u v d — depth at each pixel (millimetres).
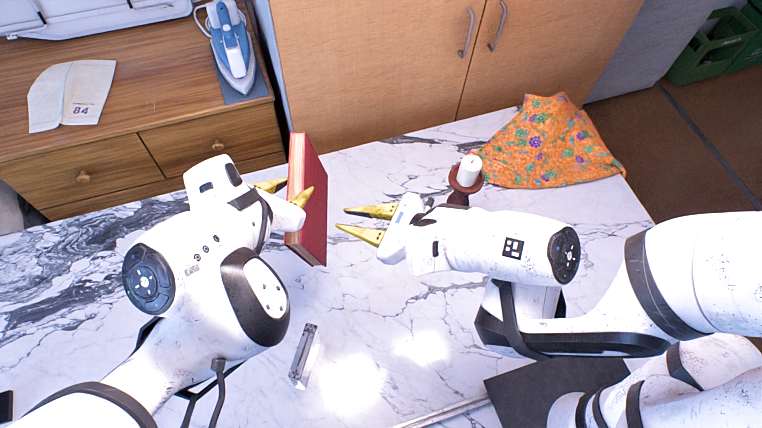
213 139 1422
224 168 580
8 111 1298
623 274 488
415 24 1127
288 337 1035
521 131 1293
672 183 2255
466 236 607
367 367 1008
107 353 1012
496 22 1205
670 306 445
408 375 1002
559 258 551
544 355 602
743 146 2368
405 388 990
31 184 1347
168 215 1172
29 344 1017
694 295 423
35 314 1048
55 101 1310
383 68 1216
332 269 1113
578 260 579
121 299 1068
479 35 1224
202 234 498
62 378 986
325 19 1036
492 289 655
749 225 401
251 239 569
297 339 1033
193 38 1446
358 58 1161
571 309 1078
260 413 961
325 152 1435
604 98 2482
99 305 1061
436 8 1107
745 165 2313
